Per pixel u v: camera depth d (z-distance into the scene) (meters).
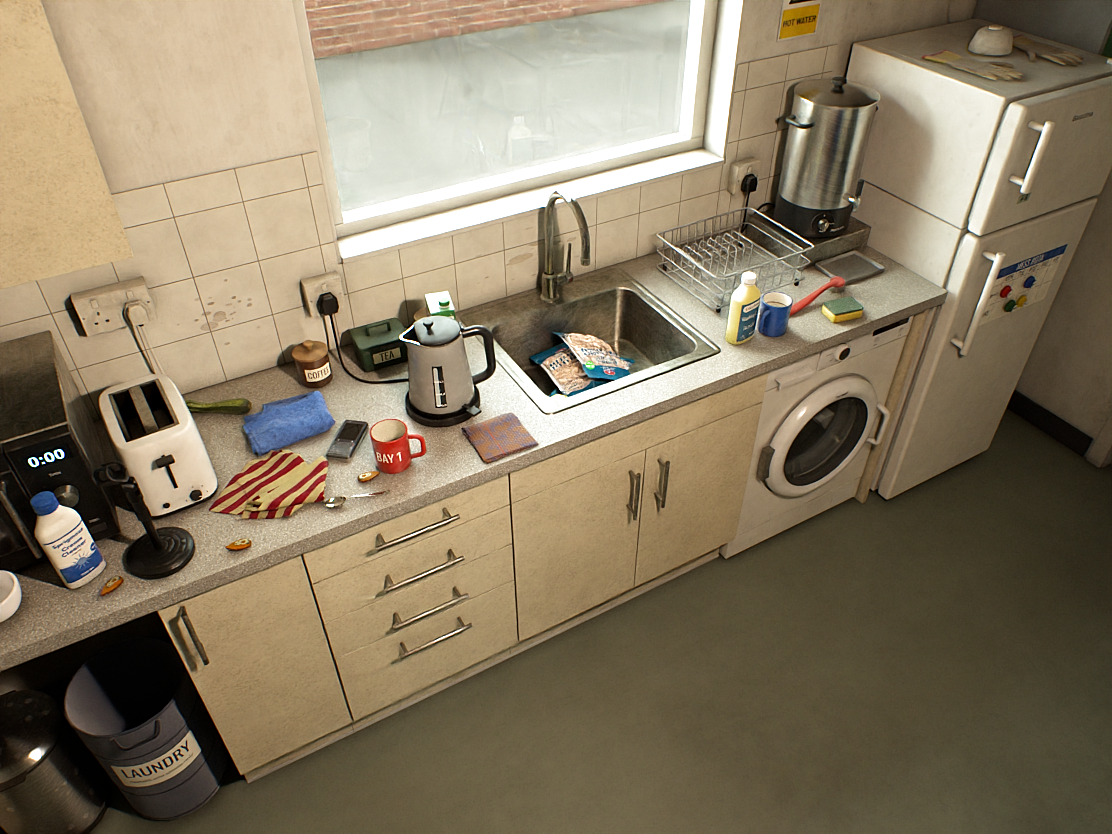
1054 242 2.568
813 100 2.314
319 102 1.955
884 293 2.448
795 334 2.288
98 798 2.178
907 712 2.431
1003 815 2.203
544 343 2.438
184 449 1.706
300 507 1.796
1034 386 3.351
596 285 2.476
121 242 1.515
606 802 2.232
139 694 2.221
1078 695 2.471
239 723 2.015
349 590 1.945
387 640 2.121
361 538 1.868
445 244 2.226
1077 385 3.189
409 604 2.084
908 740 2.365
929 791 2.253
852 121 2.311
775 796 2.244
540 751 2.342
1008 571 2.827
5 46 1.268
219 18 1.666
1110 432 3.120
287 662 1.978
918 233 2.516
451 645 2.273
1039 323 2.832
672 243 2.515
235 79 1.744
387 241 2.155
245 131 1.813
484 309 2.376
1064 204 2.470
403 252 2.176
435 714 2.428
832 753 2.336
